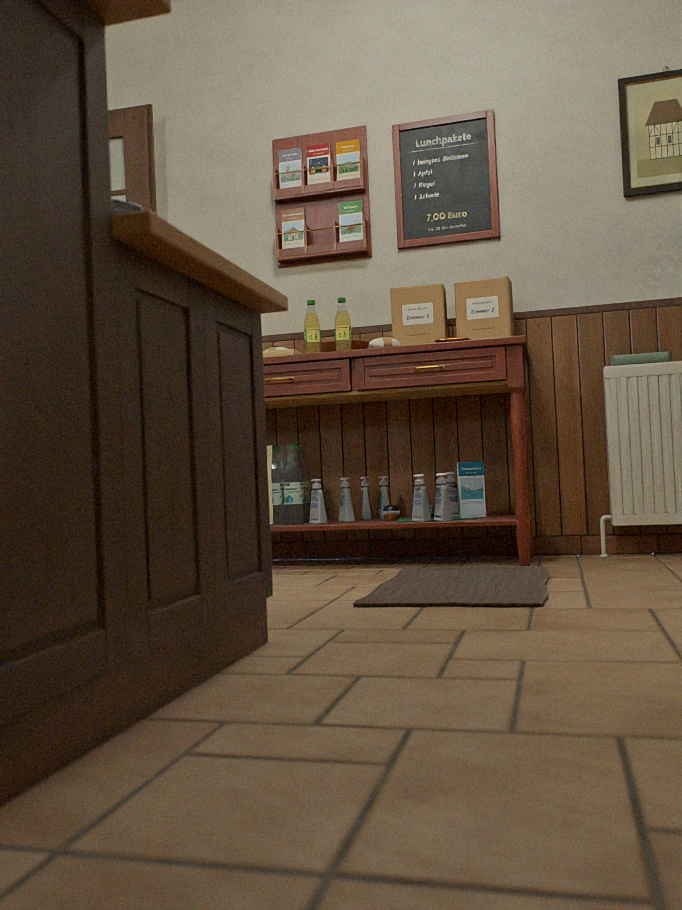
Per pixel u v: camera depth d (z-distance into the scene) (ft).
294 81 11.565
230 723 3.932
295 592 8.249
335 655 5.303
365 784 3.087
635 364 9.930
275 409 11.574
